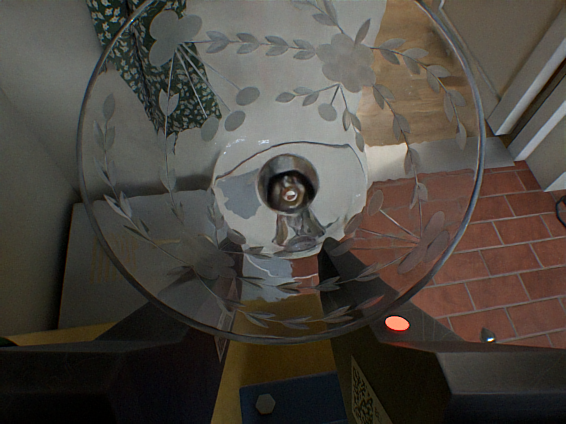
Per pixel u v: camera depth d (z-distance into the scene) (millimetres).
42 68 725
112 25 609
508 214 1473
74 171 985
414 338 73
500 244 1404
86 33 682
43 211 861
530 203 1506
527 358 50
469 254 1376
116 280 864
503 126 1620
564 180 1485
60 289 899
